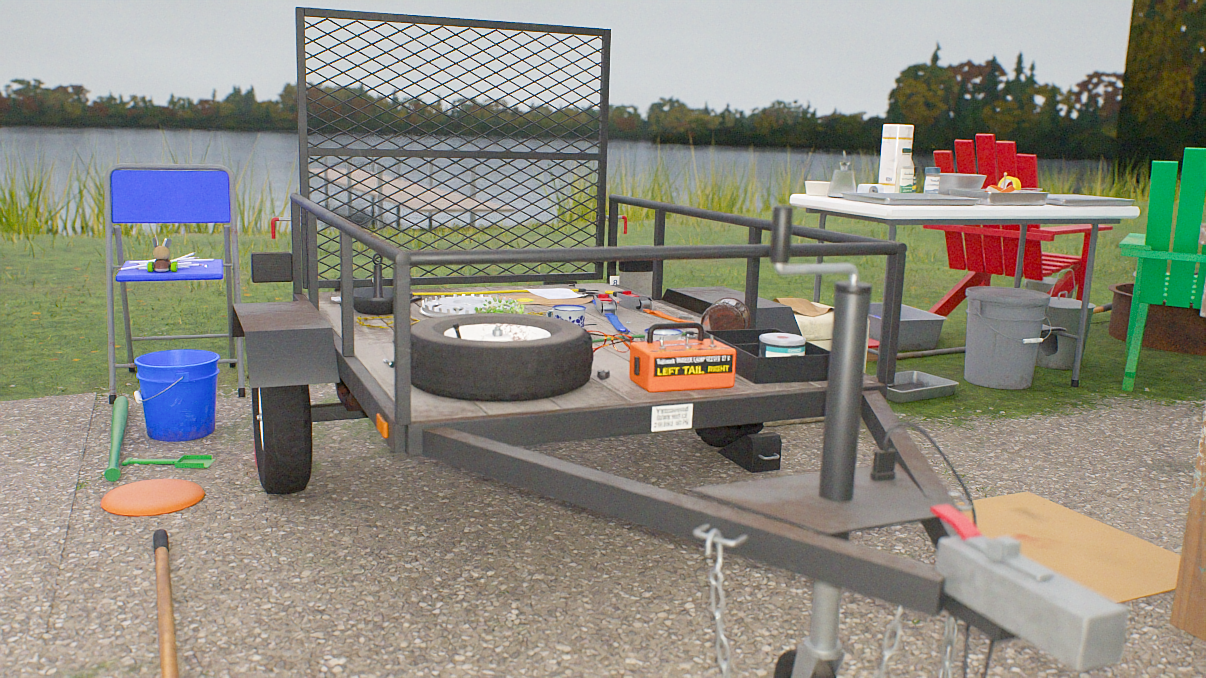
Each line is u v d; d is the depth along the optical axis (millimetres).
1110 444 3342
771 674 1850
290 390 2489
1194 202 3940
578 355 2062
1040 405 3818
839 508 1498
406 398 1821
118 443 2940
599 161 3538
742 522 1446
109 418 3291
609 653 1908
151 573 2179
